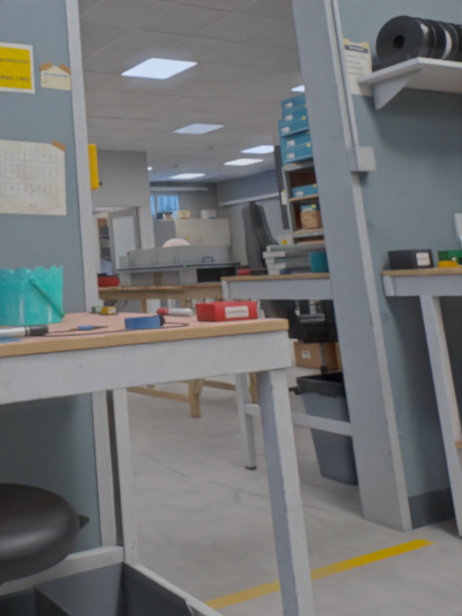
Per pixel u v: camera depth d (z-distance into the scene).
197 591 1.928
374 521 2.373
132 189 11.784
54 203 2.004
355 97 2.623
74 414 1.895
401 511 2.289
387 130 2.657
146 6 5.551
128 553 1.696
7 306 1.517
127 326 1.268
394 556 2.094
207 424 4.037
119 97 8.333
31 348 1.093
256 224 4.610
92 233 2.033
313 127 2.683
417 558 2.072
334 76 2.602
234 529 2.376
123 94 8.205
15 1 2.095
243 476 2.983
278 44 6.650
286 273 2.947
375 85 2.655
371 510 2.385
